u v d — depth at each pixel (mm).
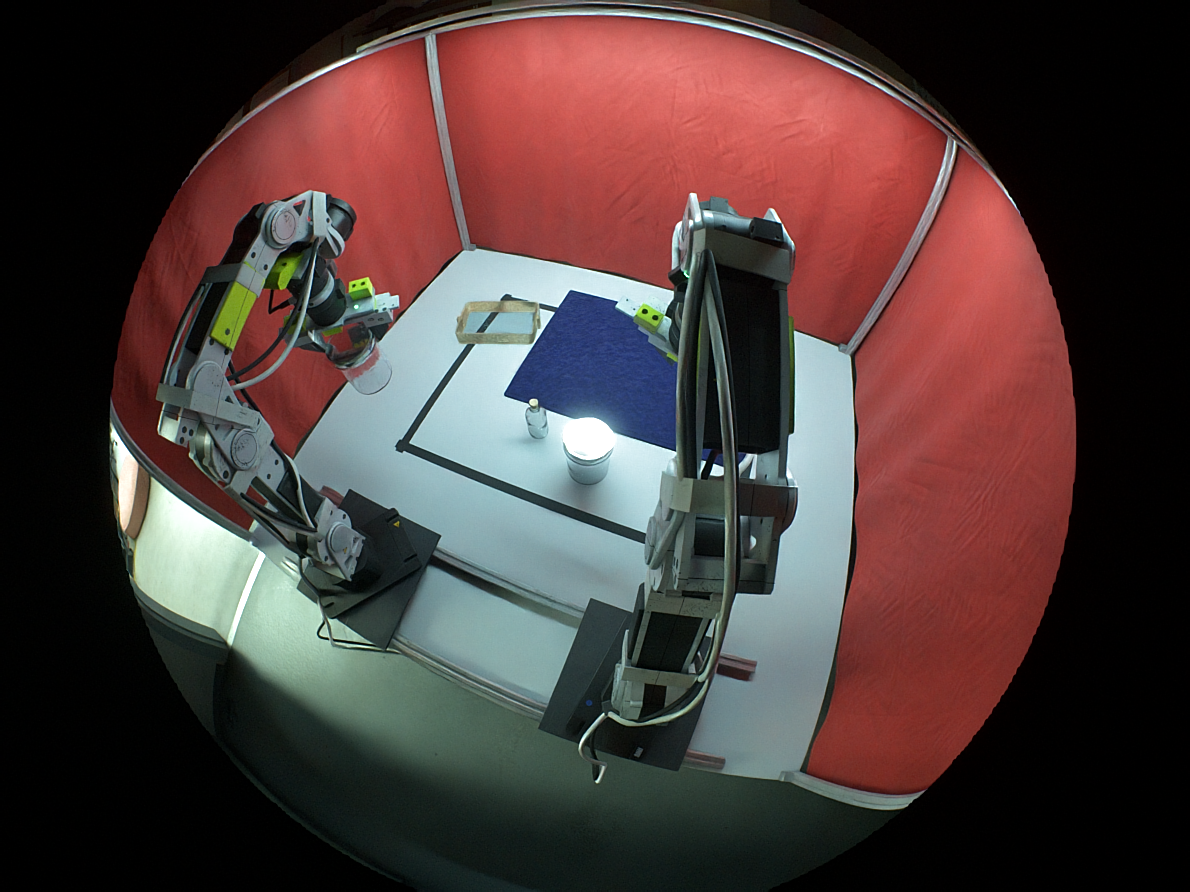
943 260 508
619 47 528
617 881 821
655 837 957
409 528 654
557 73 612
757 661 554
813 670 555
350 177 622
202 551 1414
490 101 698
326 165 541
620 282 1033
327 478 725
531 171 850
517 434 786
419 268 973
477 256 1098
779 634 592
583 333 924
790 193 683
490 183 908
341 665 1259
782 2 469
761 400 242
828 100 464
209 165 260
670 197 799
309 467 736
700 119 619
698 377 243
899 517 552
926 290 578
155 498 1517
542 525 693
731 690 548
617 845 940
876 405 743
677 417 230
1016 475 280
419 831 905
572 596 631
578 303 979
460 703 1235
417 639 581
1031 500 236
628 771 1120
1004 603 232
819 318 904
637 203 848
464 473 740
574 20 480
